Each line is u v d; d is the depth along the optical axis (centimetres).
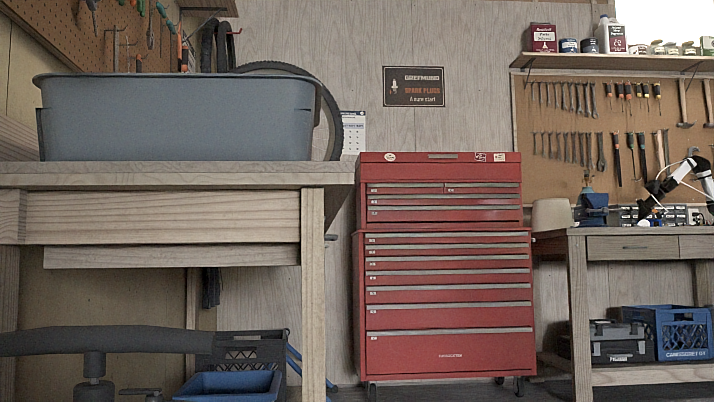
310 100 98.8
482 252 304.3
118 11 156.5
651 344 305.1
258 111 95.5
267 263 101.3
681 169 325.9
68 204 93.3
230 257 100.9
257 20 359.2
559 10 376.4
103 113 93.4
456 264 302.5
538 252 337.5
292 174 91.3
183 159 94.4
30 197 93.0
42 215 92.8
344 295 345.5
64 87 93.0
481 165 315.0
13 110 104.9
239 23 358.1
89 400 62.5
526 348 300.7
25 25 106.5
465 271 299.5
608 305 357.8
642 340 304.6
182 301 246.6
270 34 359.0
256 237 95.2
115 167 89.2
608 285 359.2
